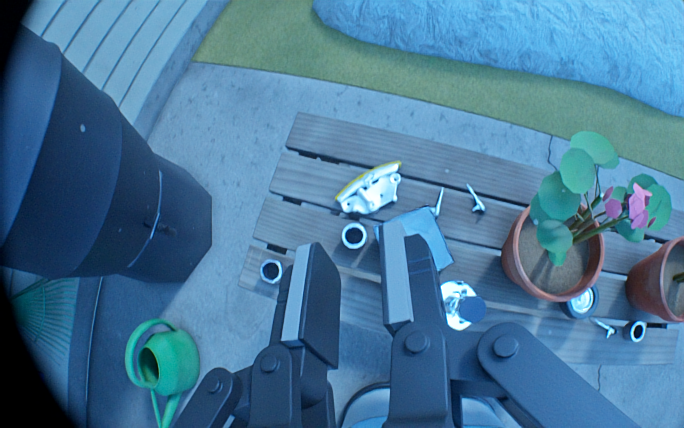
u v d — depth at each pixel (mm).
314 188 505
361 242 454
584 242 387
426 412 54
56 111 367
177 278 934
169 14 1059
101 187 502
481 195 511
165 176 826
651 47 1121
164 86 1171
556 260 266
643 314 431
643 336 418
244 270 463
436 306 79
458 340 70
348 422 664
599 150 267
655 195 277
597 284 453
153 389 687
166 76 1165
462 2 1145
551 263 380
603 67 1193
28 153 308
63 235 418
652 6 1126
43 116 335
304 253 104
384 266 90
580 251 384
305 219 489
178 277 937
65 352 718
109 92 886
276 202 498
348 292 455
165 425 675
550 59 1204
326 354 87
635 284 413
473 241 479
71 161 414
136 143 659
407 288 83
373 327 439
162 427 662
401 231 101
